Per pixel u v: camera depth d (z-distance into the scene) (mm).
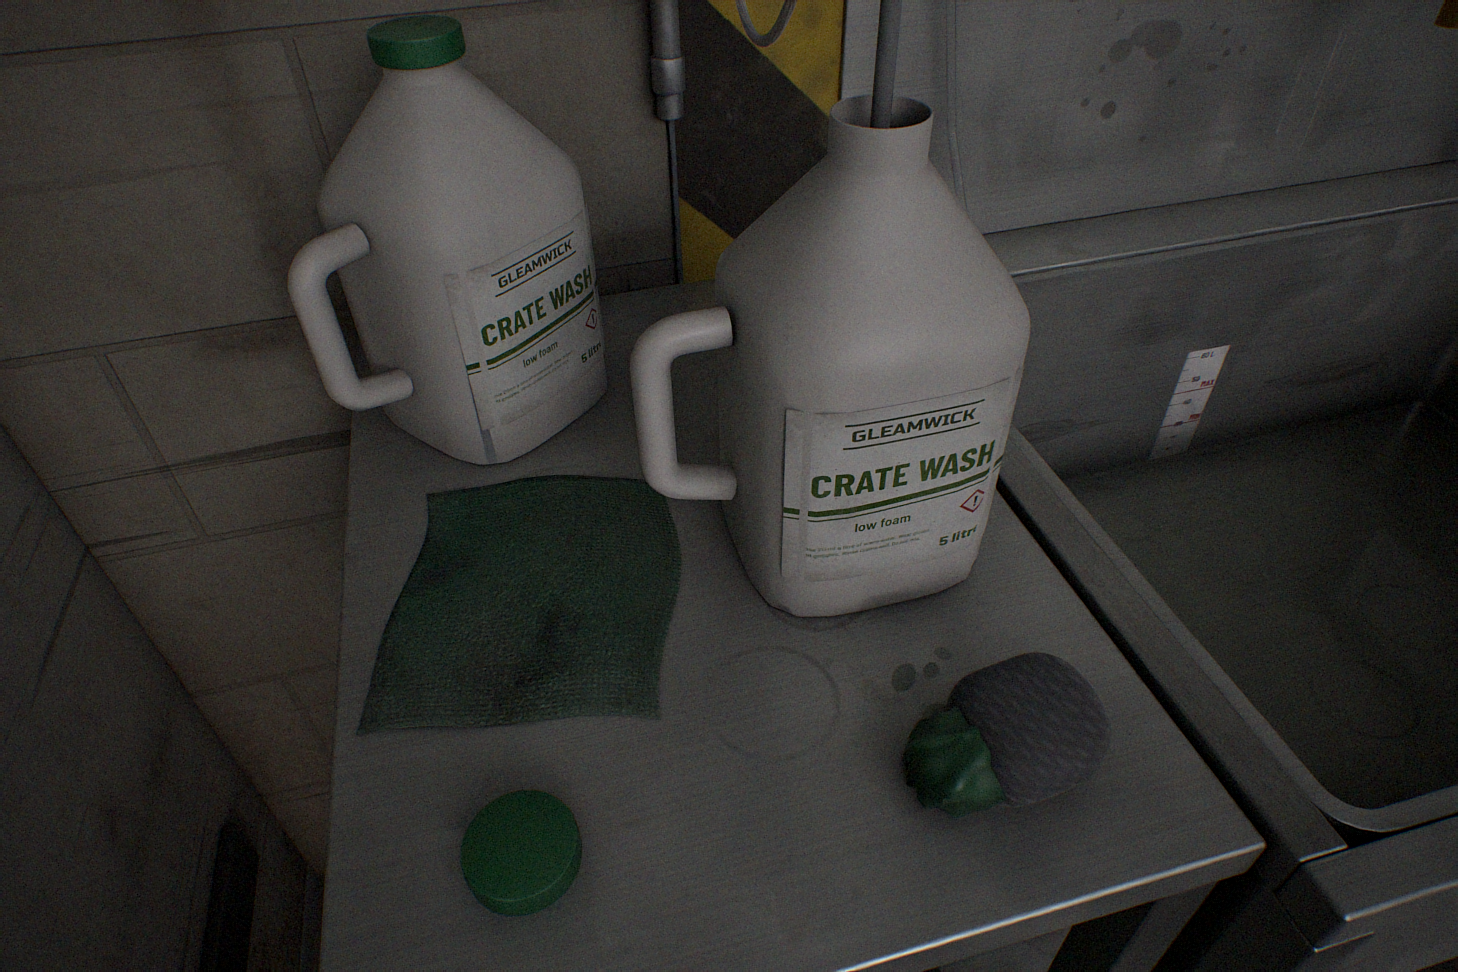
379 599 565
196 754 1022
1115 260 860
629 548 590
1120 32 798
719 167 789
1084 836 436
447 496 632
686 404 709
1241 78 860
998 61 786
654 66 705
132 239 710
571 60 708
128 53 631
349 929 414
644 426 495
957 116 810
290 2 637
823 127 790
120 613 915
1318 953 425
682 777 466
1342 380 1048
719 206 812
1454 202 931
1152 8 792
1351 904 404
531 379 636
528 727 492
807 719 490
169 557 910
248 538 920
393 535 608
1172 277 878
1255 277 907
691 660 522
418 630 543
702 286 847
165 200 698
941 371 436
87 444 810
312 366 817
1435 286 985
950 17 751
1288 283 924
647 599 556
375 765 477
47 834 728
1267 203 931
